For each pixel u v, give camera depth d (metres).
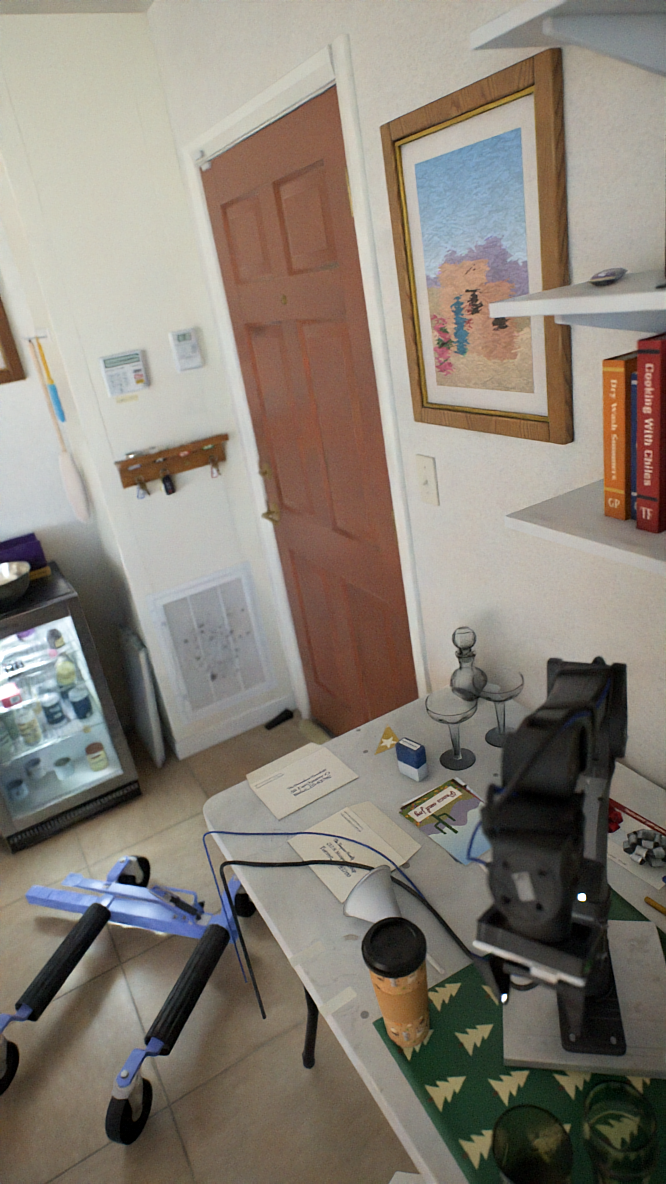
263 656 2.948
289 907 1.194
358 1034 0.978
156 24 2.119
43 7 1.990
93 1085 1.744
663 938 1.034
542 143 1.066
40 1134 1.660
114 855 2.462
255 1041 1.779
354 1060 0.970
